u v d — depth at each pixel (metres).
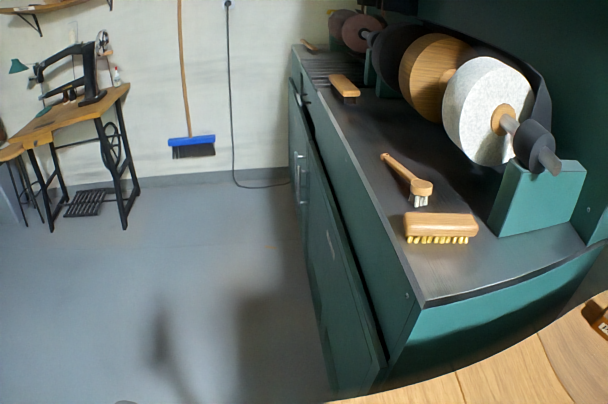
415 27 0.692
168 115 1.864
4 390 0.833
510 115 0.445
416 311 0.391
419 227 0.421
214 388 1.070
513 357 0.282
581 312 0.306
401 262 0.439
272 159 2.154
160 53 1.632
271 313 1.381
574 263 0.433
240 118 1.957
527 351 0.282
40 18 1.231
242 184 2.176
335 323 0.840
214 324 1.317
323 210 0.920
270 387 1.096
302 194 1.413
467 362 0.548
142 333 1.232
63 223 1.772
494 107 0.441
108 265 1.532
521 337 0.567
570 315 0.307
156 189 2.114
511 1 0.514
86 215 1.707
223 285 1.495
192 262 1.602
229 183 2.184
